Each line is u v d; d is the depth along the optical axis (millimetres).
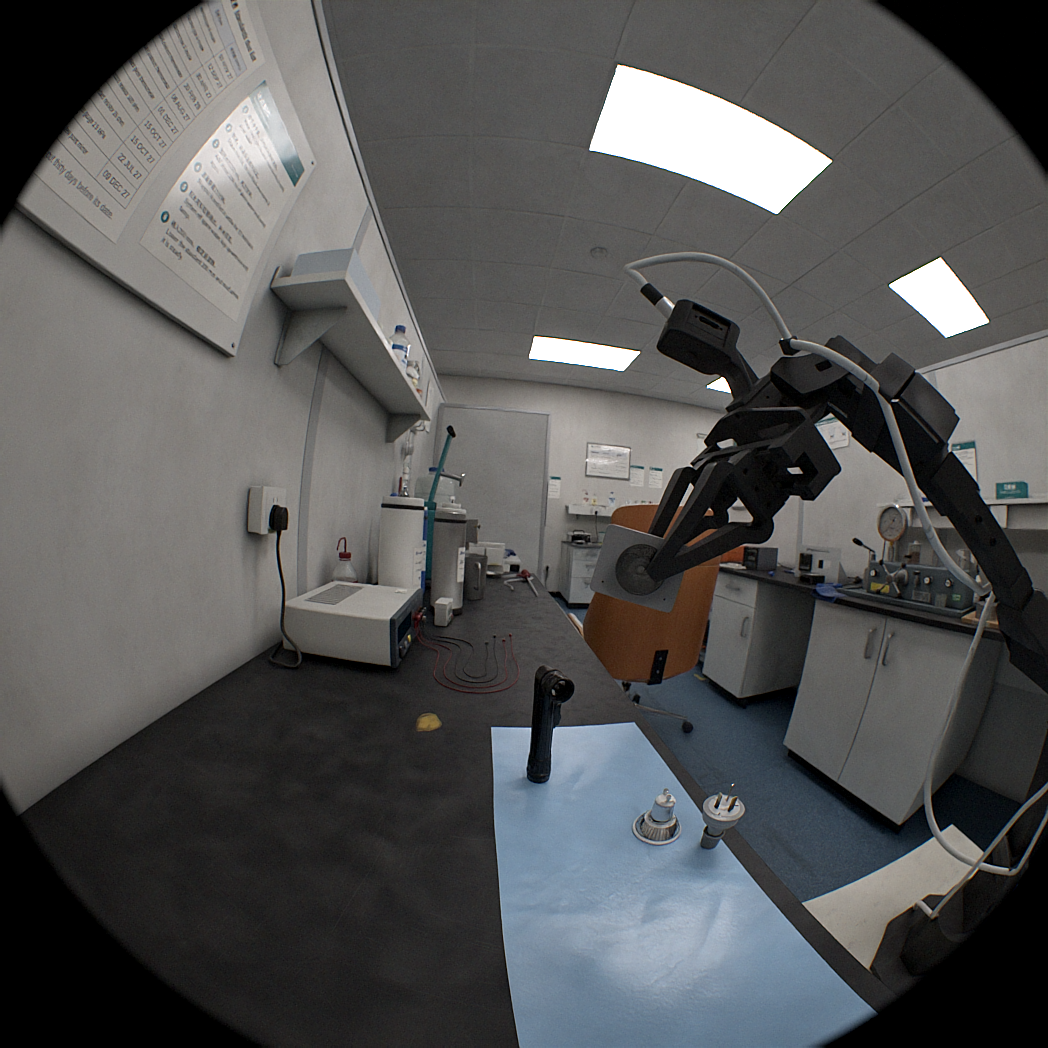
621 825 280
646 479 5365
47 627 110
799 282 2072
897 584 1003
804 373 203
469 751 408
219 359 406
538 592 1497
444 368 4759
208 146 176
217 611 446
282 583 583
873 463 1601
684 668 1518
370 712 463
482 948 129
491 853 238
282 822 208
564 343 3847
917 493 148
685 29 476
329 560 942
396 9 378
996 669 605
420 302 3055
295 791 258
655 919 155
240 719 344
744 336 3127
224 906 82
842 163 887
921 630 759
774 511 187
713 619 2284
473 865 220
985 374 762
